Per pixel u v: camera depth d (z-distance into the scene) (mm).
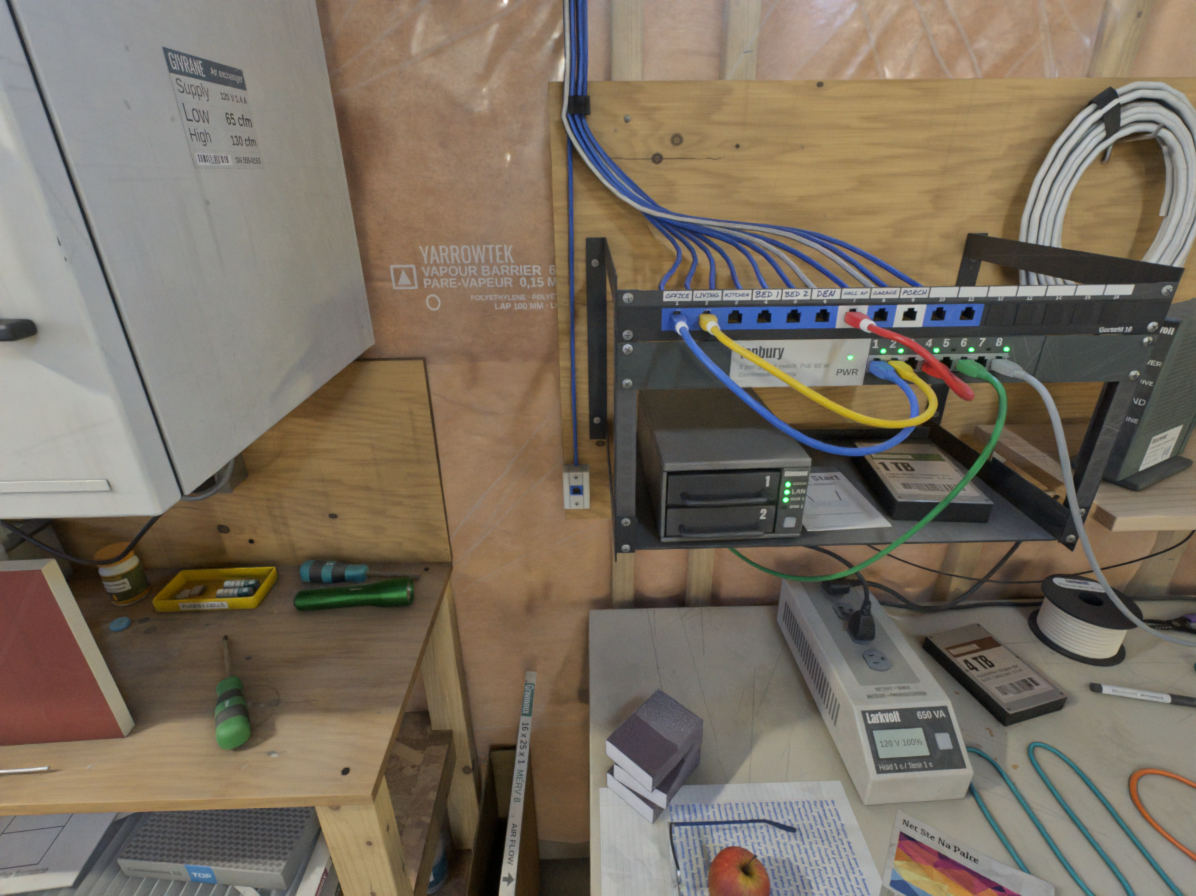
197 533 930
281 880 773
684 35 690
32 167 300
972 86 695
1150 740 753
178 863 781
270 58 528
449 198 755
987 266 784
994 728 771
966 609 979
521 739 914
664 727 689
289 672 754
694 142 713
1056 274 621
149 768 634
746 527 595
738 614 973
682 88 689
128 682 742
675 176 728
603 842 644
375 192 750
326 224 635
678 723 694
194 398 418
